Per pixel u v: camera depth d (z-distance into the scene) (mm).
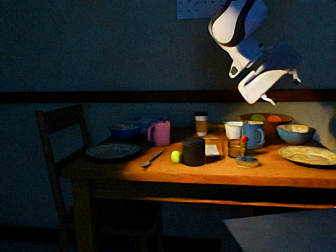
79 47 1489
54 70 1533
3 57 1563
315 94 1343
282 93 1365
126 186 889
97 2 1431
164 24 1403
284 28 1325
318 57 1326
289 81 1365
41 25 1497
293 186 771
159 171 833
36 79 1558
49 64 1531
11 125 1634
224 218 1545
